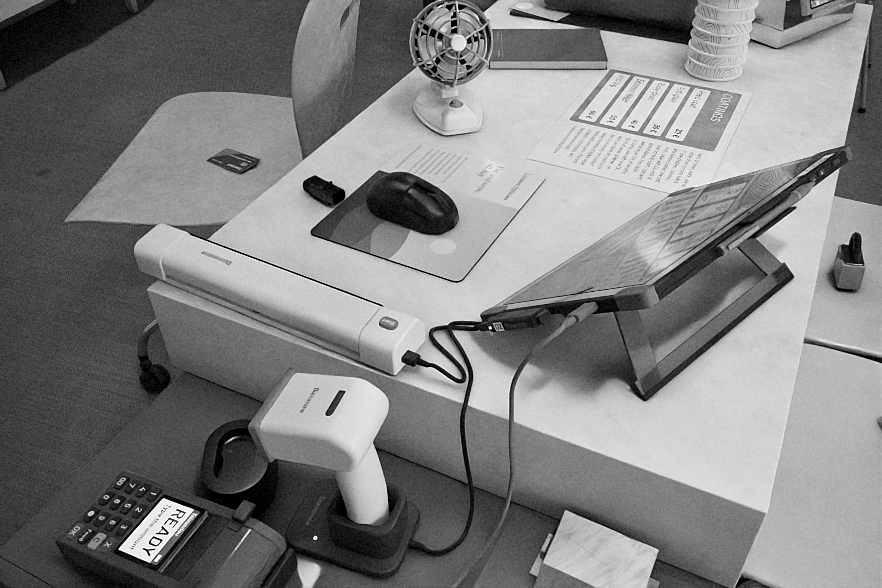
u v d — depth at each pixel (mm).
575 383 660
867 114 2596
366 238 817
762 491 575
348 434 556
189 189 1354
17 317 1864
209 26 3243
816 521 896
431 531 674
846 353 1100
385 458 735
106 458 738
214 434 708
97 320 1853
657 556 647
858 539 879
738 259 787
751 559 860
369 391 586
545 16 1275
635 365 647
